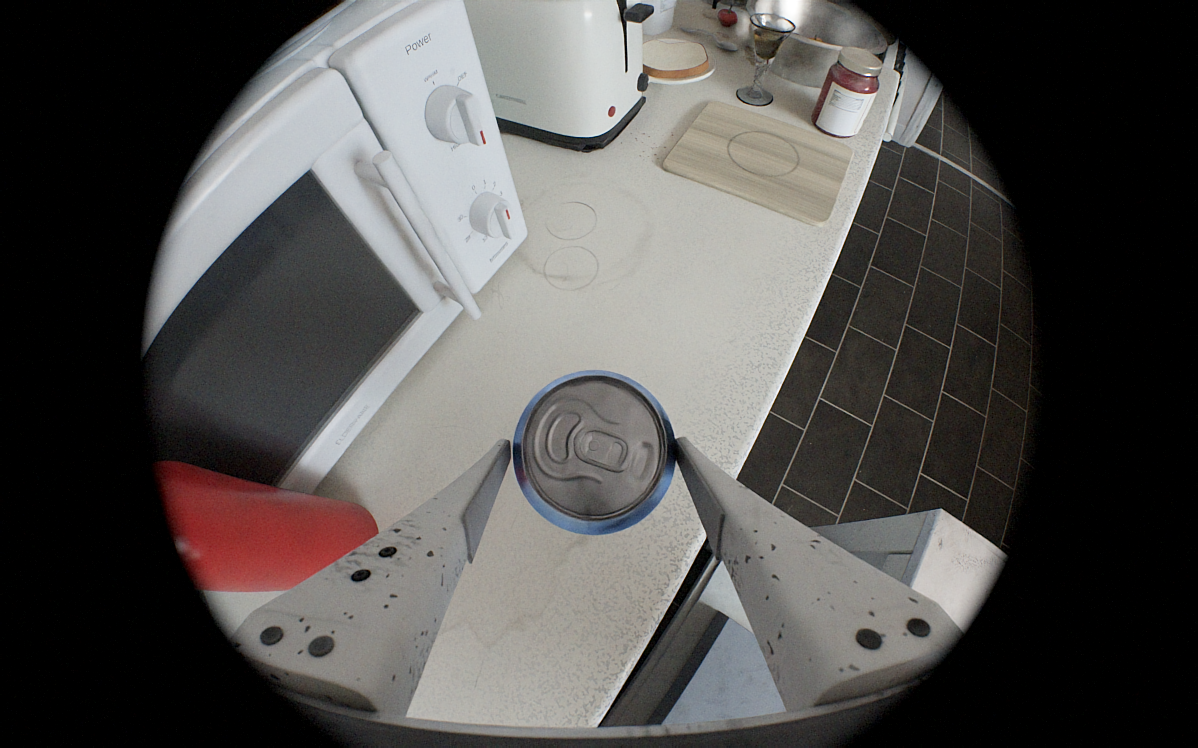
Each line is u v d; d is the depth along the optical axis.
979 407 1.235
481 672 0.286
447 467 0.356
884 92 0.563
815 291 0.409
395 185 0.219
